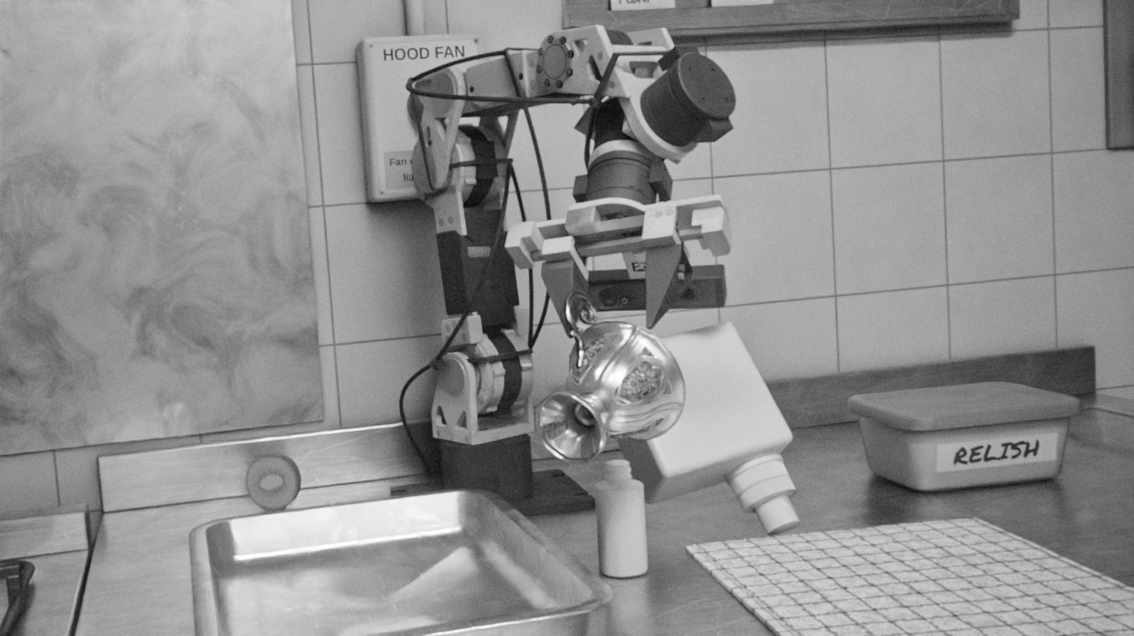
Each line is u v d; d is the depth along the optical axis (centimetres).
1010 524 92.0
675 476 91.4
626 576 85.9
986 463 102.0
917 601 76.0
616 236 84.8
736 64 129.3
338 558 95.6
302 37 119.2
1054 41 137.4
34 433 115.9
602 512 86.2
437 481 116.2
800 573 83.0
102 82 115.0
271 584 90.2
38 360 115.5
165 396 118.4
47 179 114.5
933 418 100.0
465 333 104.4
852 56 132.1
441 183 105.2
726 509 102.0
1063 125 138.4
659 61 85.6
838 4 128.9
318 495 117.8
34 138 114.0
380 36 120.9
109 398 117.2
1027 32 136.6
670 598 81.1
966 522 92.1
